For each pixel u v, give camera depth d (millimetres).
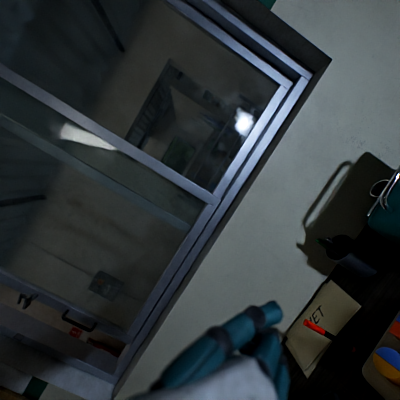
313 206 588
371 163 578
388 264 492
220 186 676
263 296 621
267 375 124
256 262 603
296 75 613
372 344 438
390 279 472
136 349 702
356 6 517
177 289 673
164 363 636
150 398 103
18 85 572
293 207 585
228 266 601
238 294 615
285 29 531
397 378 348
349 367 452
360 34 527
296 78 624
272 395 117
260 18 544
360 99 551
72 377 671
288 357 593
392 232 378
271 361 135
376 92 550
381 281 486
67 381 654
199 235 669
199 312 617
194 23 609
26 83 572
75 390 645
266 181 570
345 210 594
